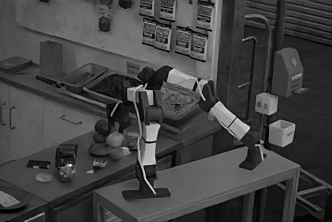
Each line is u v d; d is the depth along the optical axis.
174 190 3.519
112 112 3.623
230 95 4.222
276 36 4.167
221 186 3.580
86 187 3.509
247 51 8.788
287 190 3.878
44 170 3.616
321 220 4.619
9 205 3.271
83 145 3.903
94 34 4.657
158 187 3.538
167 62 4.372
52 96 4.548
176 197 3.457
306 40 9.357
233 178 3.664
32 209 3.269
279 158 3.900
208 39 4.166
